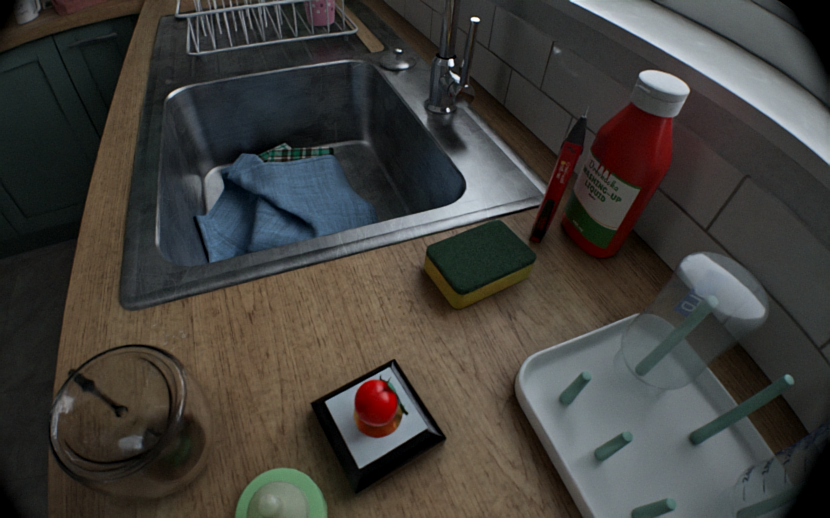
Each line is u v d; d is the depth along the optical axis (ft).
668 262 1.419
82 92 3.929
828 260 0.889
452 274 1.231
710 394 1.072
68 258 5.162
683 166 1.263
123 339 1.157
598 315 1.273
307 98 2.528
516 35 1.879
